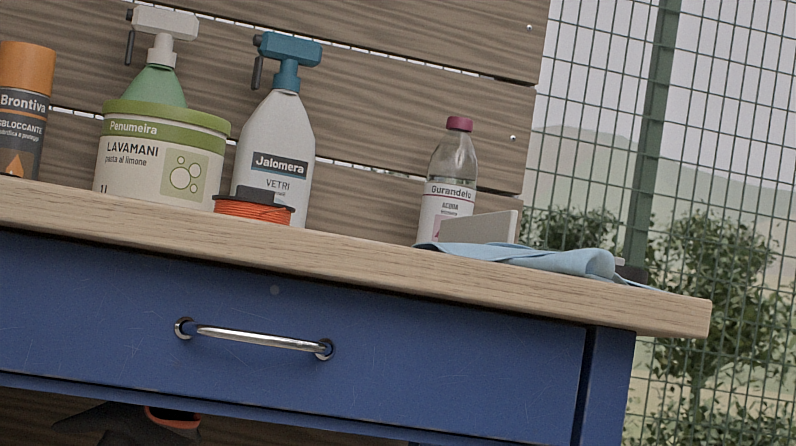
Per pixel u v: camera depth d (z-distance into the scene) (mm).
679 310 1752
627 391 1799
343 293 1689
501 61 2390
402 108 2343
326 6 2303
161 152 1726
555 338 1767
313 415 1697
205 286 1643
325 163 2308
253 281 1659
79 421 1818
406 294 1748
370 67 2326
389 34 2334
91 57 2200
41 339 1592
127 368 1620
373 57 2327
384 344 1705
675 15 5012
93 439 2213
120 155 1731
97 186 1747
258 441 2287
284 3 2283
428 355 1721
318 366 1683
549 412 1767
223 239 1591
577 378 1777
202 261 1693
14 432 2180
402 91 2342
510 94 2395
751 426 17150
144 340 1625
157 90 2146
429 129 2357
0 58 2084
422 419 1721
